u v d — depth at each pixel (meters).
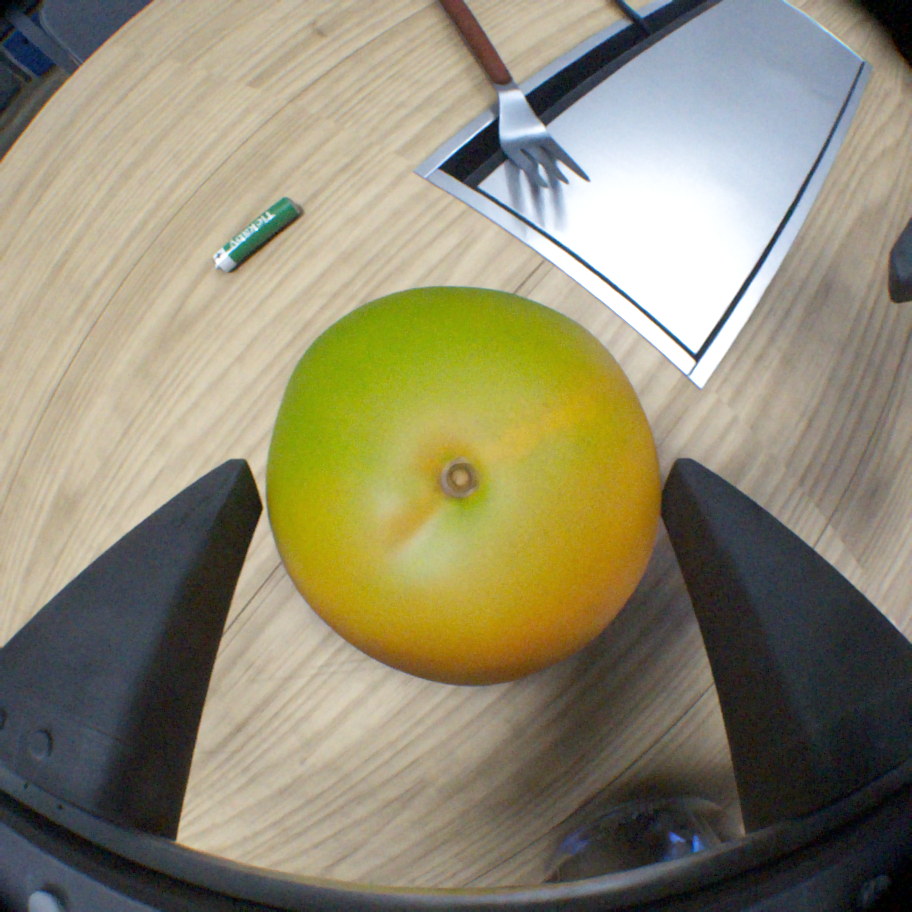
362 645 0.091
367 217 0.181
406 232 0.179
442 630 0.080
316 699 0.173
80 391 0.195
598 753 0.159
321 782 0.171
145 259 0.195
